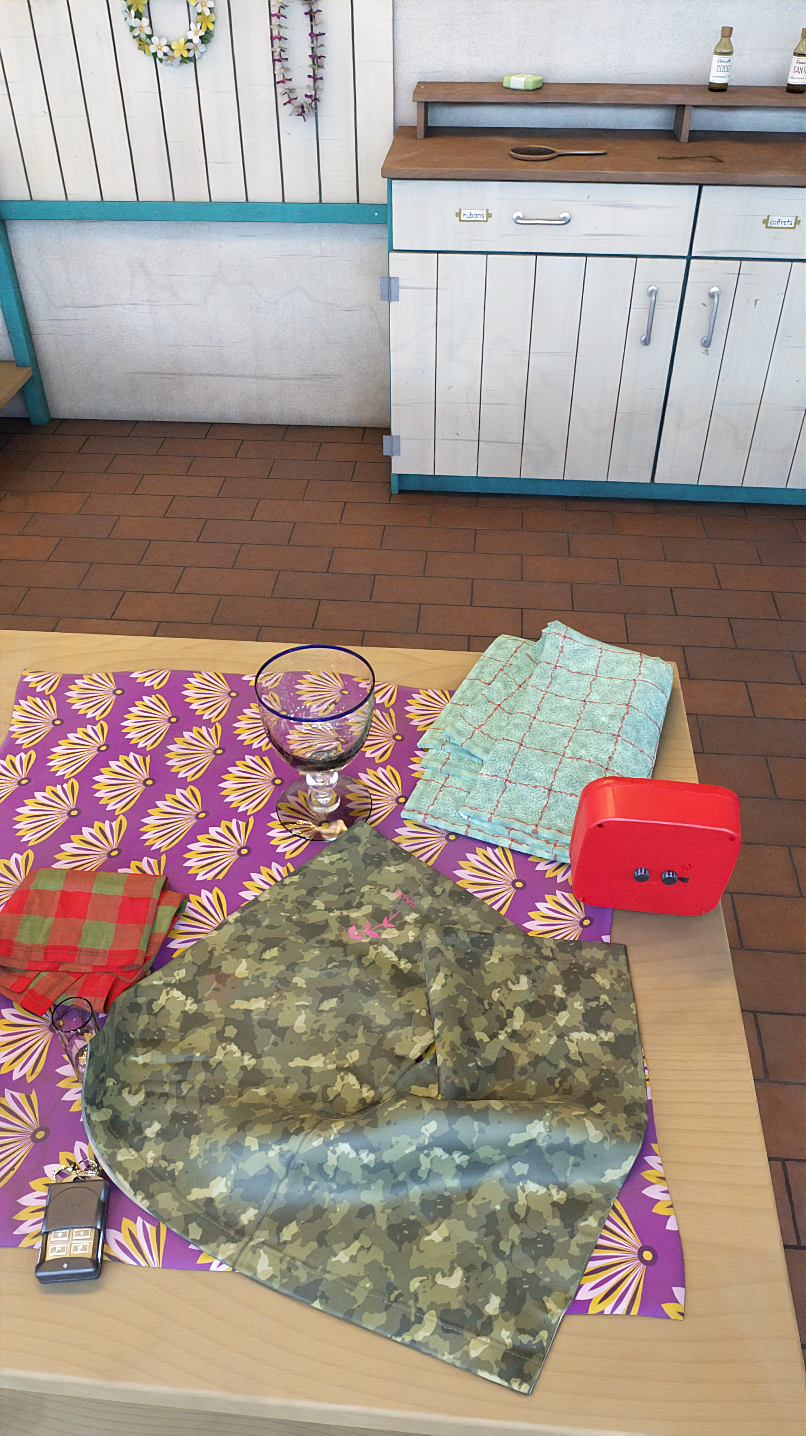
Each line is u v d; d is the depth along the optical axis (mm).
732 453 2743
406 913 791
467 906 796
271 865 832
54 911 775
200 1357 562
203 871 828
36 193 2875
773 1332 568
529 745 892
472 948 760
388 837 854
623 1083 681
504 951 761
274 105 2679
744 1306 579
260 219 2857
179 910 794
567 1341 566
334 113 2679
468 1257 598
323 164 2762
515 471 2836
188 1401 555
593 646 987
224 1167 633
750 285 2459
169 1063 696
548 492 2922
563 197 2370
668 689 955
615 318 2540
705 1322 573
